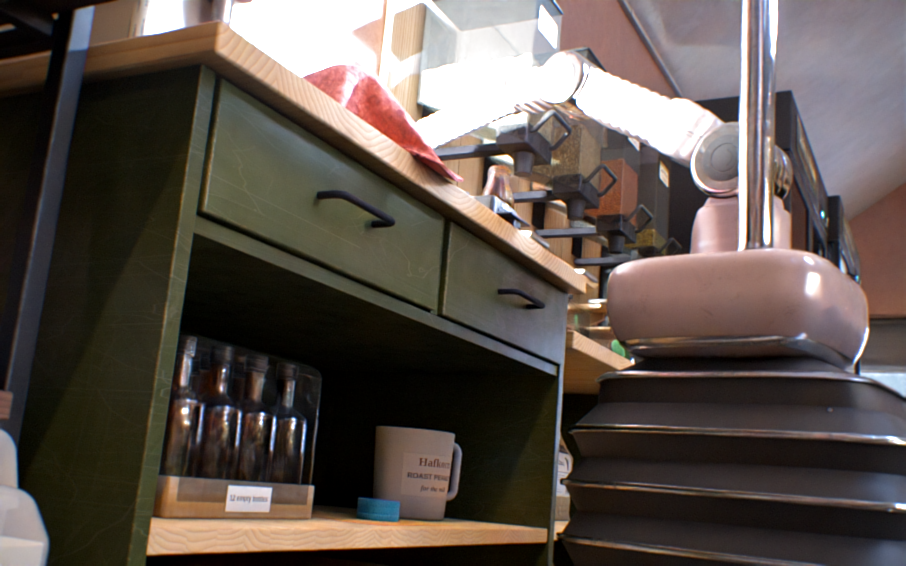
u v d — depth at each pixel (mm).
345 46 2100
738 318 1272
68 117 936
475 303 1450
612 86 1686
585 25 3554
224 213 944
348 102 1251
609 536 1346
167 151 921
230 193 952
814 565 1165
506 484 1776
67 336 928
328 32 2032
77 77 946
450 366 1773
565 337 1808
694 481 1287
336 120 1077
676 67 4598
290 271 1057
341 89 1253
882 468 1195
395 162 1193
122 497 849
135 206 924
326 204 1102
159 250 896
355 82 1272
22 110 1040
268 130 1009
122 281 910
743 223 1316
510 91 1847
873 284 7612
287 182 1036
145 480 848
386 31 2241
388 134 1249
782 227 1446
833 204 4511
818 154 6335
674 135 1569
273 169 1015
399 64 2266
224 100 947
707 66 4727
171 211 900
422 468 1596
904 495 1181
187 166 905
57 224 971
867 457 1191
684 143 1557
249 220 978
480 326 1465
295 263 1061
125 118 960
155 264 894
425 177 1262
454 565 1788
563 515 2362
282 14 1889
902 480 1203
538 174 2593
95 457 875
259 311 1344
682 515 1298
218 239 948
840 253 4473
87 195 960
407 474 1592
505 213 1638
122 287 908
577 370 2168
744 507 1240
